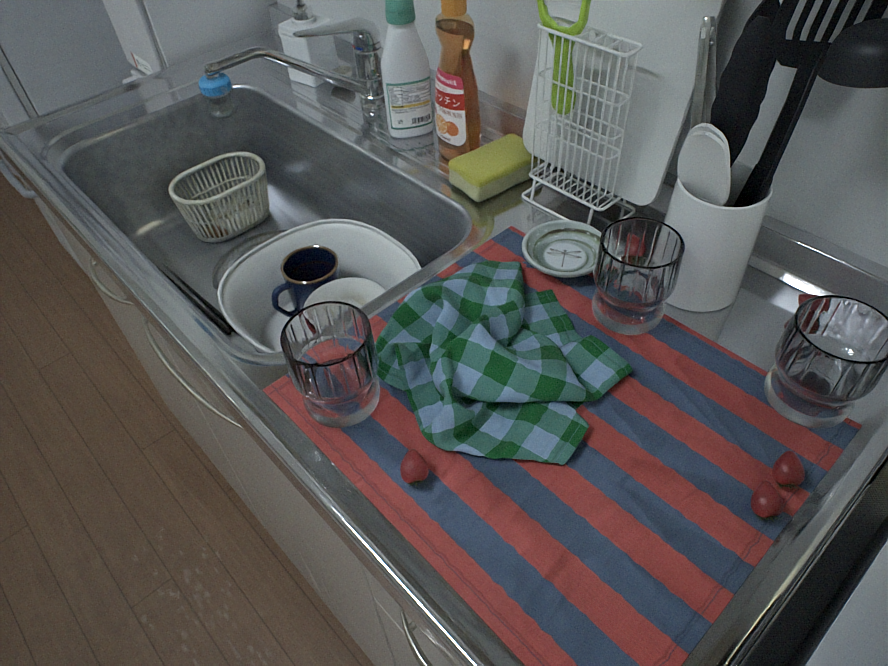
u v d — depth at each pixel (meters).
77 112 1.049
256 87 1.083
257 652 1.224
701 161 0.580
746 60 0.516
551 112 0.752
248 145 1.163
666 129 0.676
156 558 1.365
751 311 0.664
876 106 0.567
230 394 0.621
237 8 1.216
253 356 0.663
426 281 0.722
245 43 1.195
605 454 0.557
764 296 0.678
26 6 1.299
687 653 0.445
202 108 1.088
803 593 0.639
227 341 0.681
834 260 0.648
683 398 0.593
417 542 0.512
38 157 0.957
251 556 1.356
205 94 0.815
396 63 0.854
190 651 1.232
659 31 0.644
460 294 0.664
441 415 0.552
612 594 0.476
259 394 0.624
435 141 0.927
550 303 0.685
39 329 1.865
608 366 0.606
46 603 1.311
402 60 0.852
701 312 0.667
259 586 1.311
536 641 0.456
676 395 0.596
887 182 0.593
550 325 0.658
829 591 0.639
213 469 1.508
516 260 0.738
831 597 0.635
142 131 1.040
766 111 0.641
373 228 0.930
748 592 0.469
